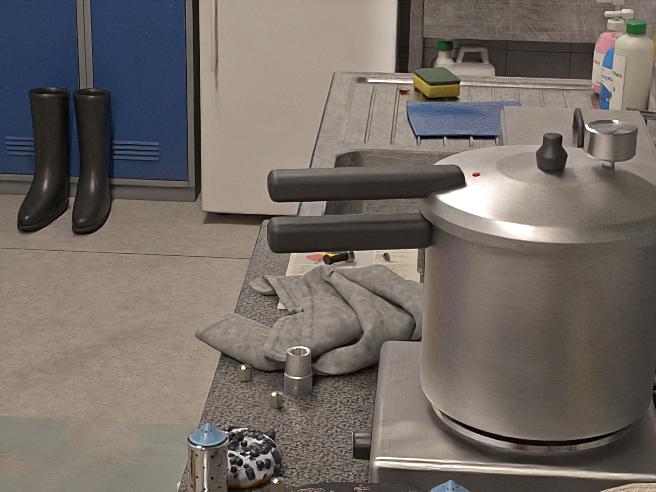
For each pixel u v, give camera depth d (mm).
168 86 4763
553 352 1435
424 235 1480
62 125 4695
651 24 4438
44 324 4050
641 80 2800
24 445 3465
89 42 4731
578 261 1404
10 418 3579
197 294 4244
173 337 3991
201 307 4165
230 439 1559
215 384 1740
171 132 4814
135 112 4800
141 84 4767
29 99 4674
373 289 1844
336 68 4514
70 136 4842
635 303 1446
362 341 1752
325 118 2860
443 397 1509
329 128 2811
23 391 3703
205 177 4661
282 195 1446
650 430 1527
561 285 1412
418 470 1463
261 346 1767
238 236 4641
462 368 1478
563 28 4459
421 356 1561
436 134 2795
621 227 1397
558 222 1394
